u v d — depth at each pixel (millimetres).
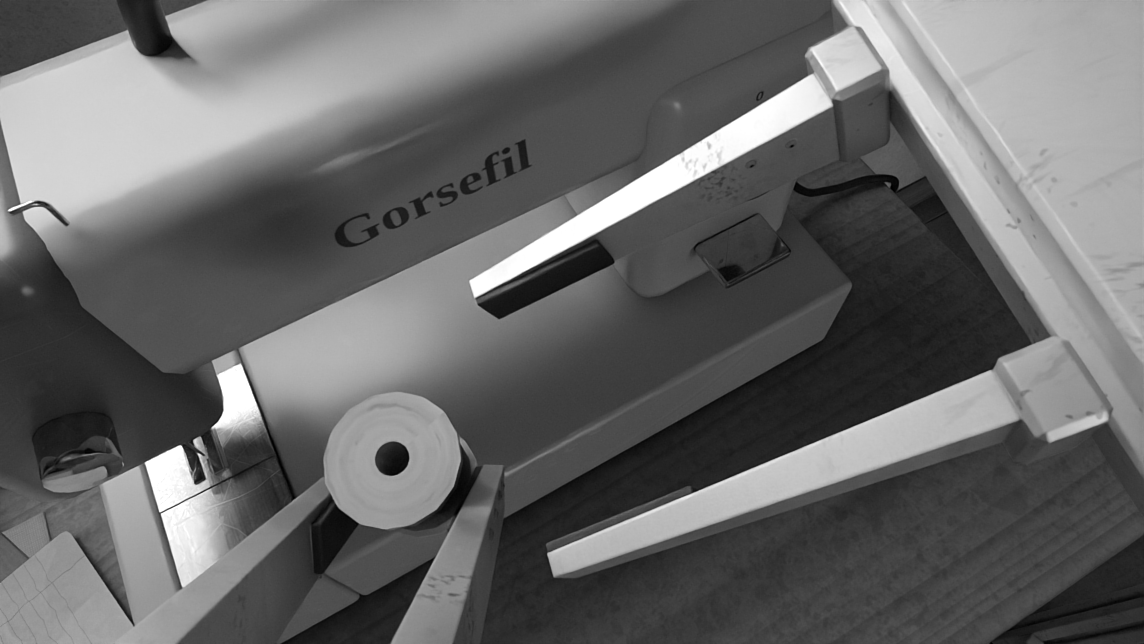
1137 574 1116
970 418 127
